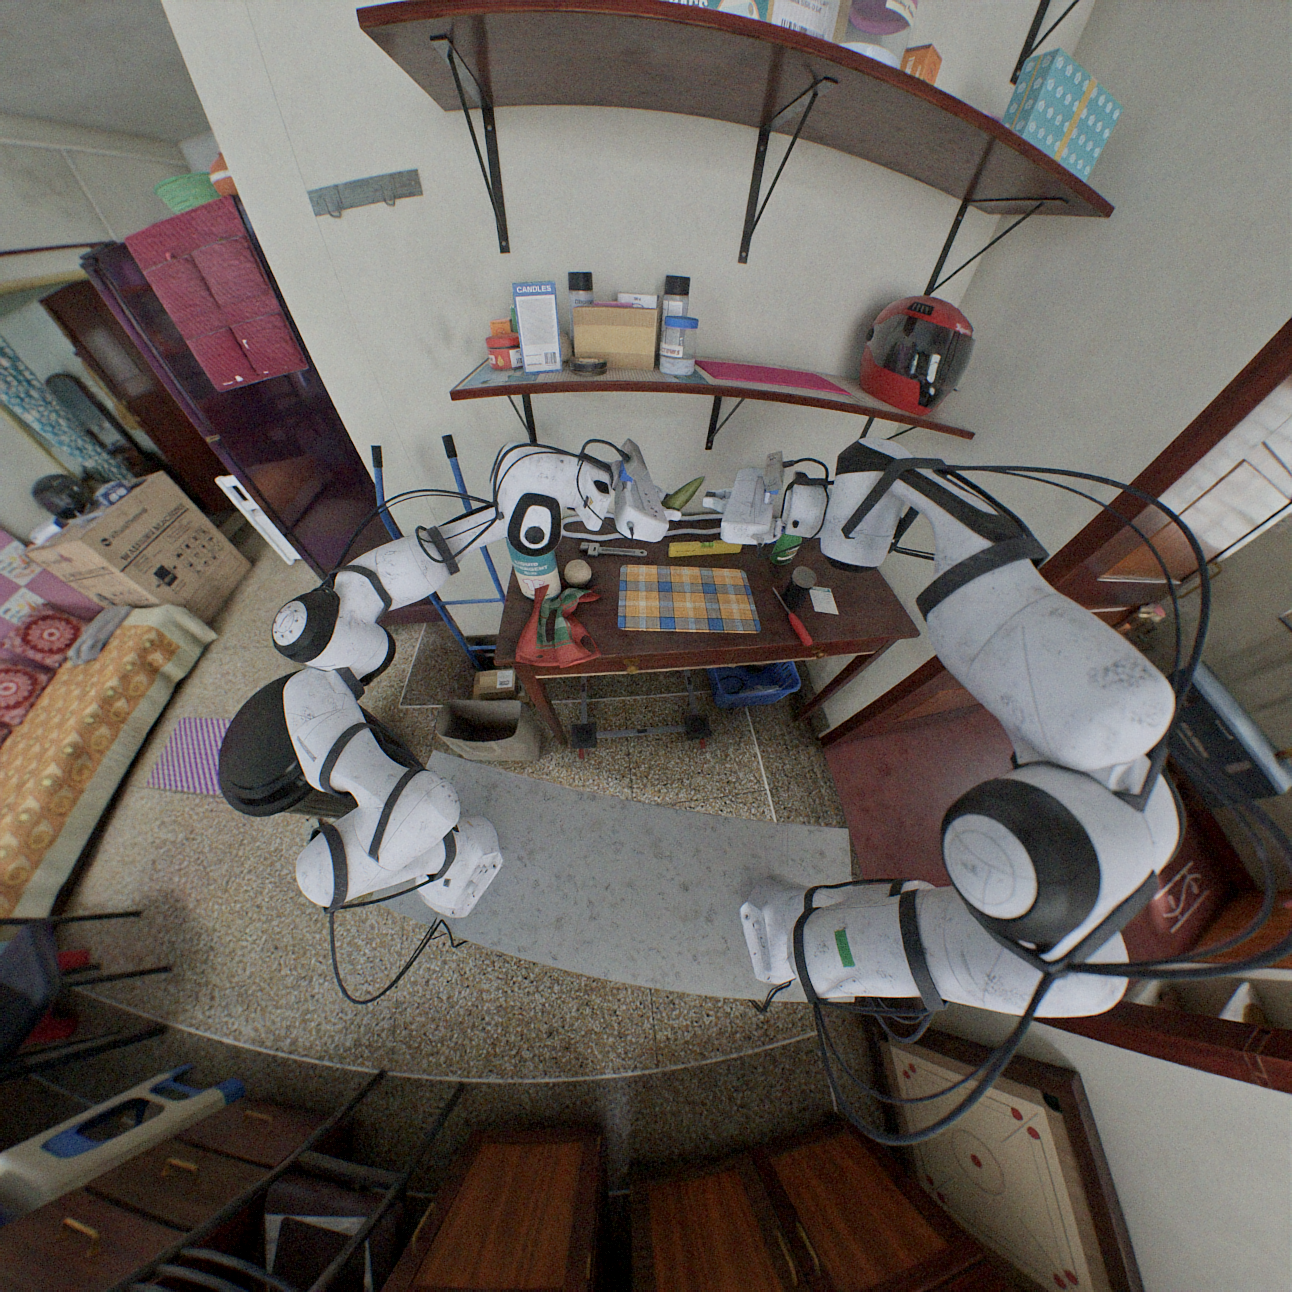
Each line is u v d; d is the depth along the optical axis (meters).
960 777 1.314
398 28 0.141
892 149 0.325
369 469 0.835
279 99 0.223
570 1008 0.821
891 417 0.589
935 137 0.259
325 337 0.548
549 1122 0.610
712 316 0.646
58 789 0.682
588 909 0.601
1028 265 0.408
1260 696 0.807
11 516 0.742
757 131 0.365
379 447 0.713
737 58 0.208
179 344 0.537
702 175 0.425
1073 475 0.213
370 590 0.458
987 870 0.147
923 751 1.399
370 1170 0.340
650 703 1.521
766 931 0.527
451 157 0.360
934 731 1.463
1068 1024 0.351
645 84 0.273
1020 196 0.310
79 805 0.748
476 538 0.482
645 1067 0.724
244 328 0.557
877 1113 0.601
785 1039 0.767
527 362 0.528
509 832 0.683
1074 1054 0.320
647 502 0.527
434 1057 0.684
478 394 0.507
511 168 0.391
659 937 0.574
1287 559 0.686
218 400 0.686
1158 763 0.121
